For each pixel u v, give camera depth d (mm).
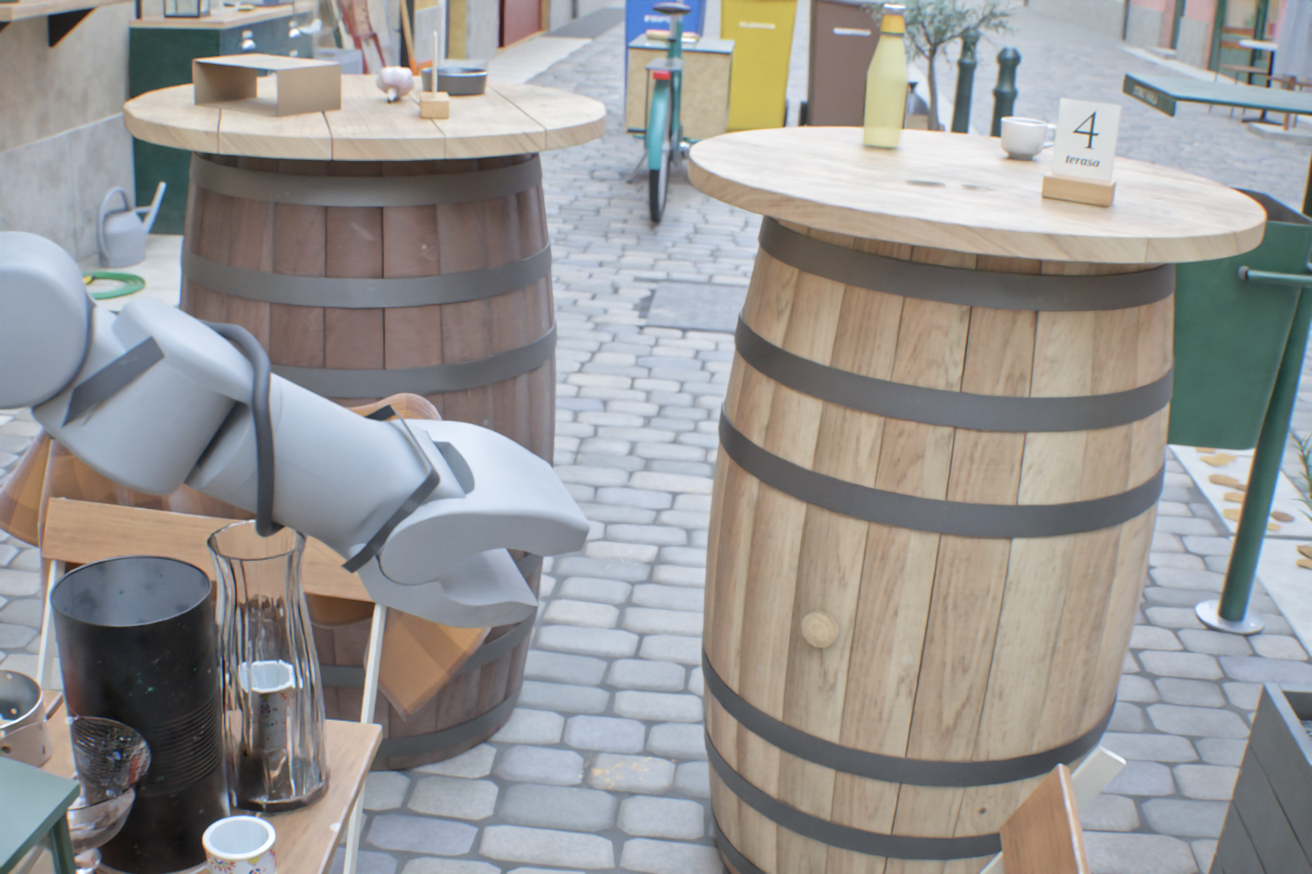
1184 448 3924
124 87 5553
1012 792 1804
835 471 1684
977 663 1704
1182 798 2303
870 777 1788
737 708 1899
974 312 1580
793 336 1708
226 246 1985
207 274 2016
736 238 6161
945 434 1617
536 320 2147
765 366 1750
